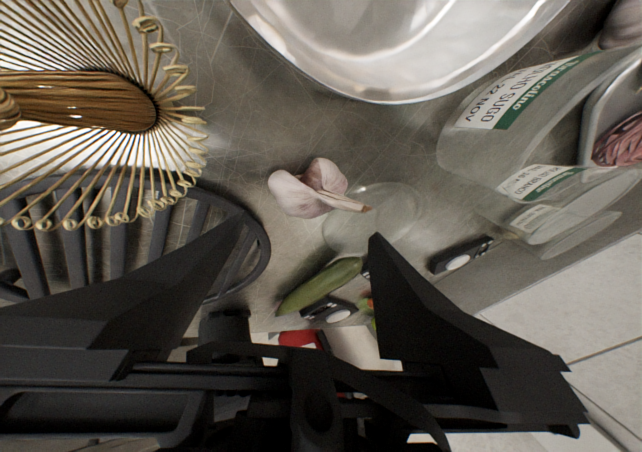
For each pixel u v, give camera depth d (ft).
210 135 0.386
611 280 1.047
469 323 0.222
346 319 1.485
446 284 1.496
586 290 1.088
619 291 1.016
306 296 0.809
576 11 0.440
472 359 0.188
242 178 0.467
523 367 0.172
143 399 0.169
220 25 0.293
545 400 0.173
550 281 1.191
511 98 0.405
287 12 0.304
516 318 1.223
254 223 0.503
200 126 0.371
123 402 0.166
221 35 0.300
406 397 0.170
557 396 0.178
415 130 0.524
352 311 1.268
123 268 0.476
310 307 1.080
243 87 0.351
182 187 0.386
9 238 0.354
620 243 1.076
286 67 0.350
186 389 0.172
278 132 0.421
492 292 1.298
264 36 0.231
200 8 0.276
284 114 0.401
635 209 1.048
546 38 0.462
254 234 0.531
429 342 0.237
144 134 0.247
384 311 0.324
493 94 0.440
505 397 0.168
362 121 0.462
